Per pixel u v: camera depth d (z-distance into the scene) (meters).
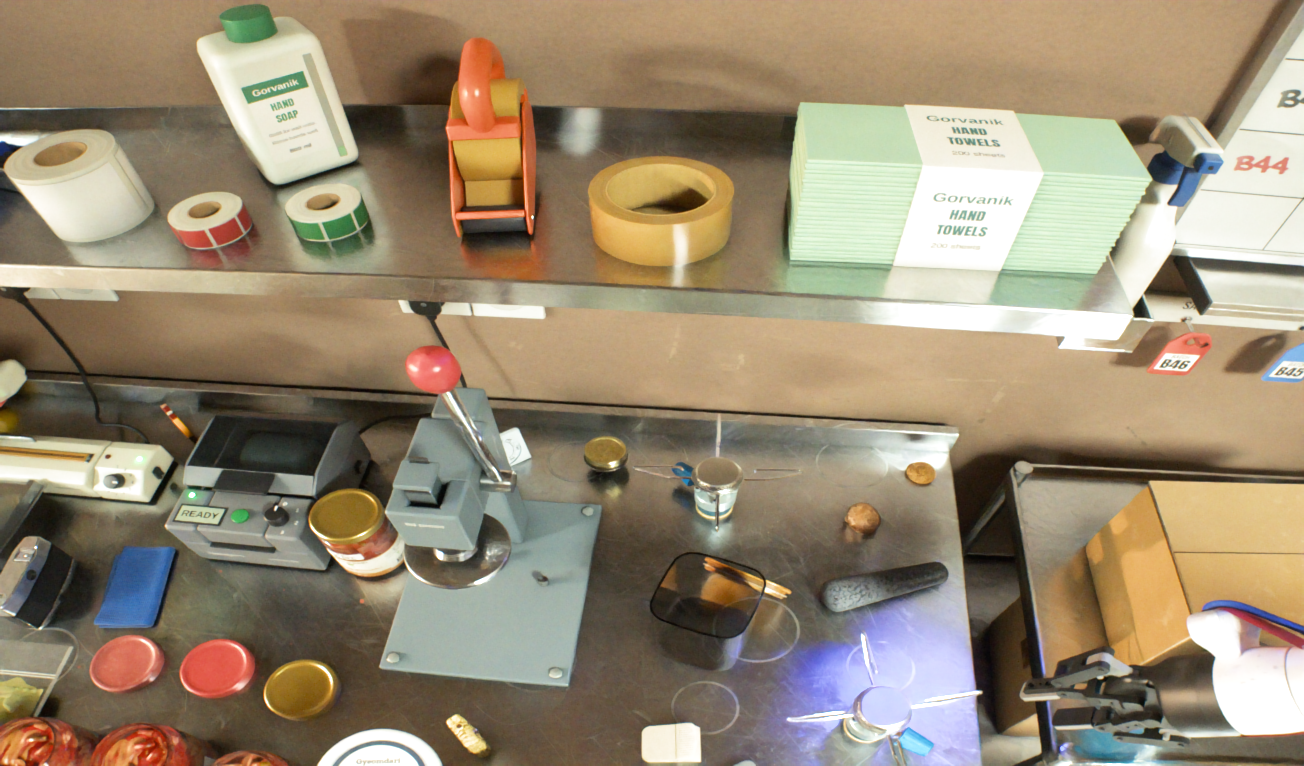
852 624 0.999
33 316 1.130
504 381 1.176
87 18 0.708
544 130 0.789
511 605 1.008
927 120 0.604
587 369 1.135
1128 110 0.711
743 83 0.731
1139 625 0.930
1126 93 0.696
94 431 1.207
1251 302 0.801
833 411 1.174
